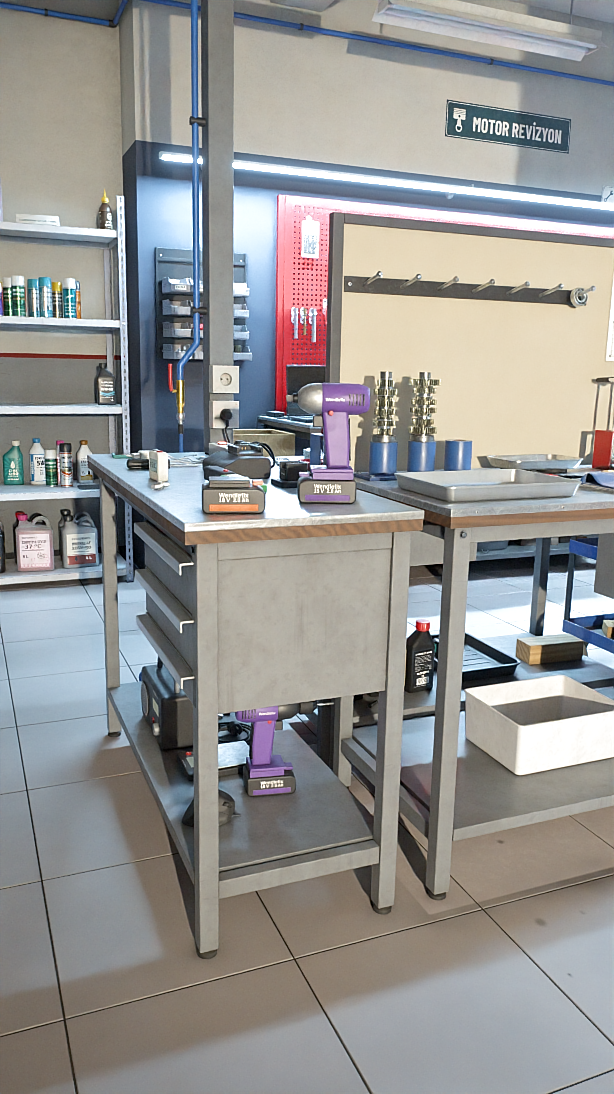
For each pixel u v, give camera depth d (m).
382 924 1.795
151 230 4.391
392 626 1.688
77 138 4.520
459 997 1.589
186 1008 1.549
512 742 2.106
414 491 1.855
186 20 4.253
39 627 3.777
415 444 2.105
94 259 4.674
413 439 2.112
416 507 1.781
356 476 2.110
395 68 4.713
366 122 4.712
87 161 4.561
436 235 2.192
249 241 4.596
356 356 2.175
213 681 1.563
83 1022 1.511
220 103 2.490
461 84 4.881
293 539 1.573
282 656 1.619
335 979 1.630
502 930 1.786
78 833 2.121
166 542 1.700
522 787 2.049
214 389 2.608
